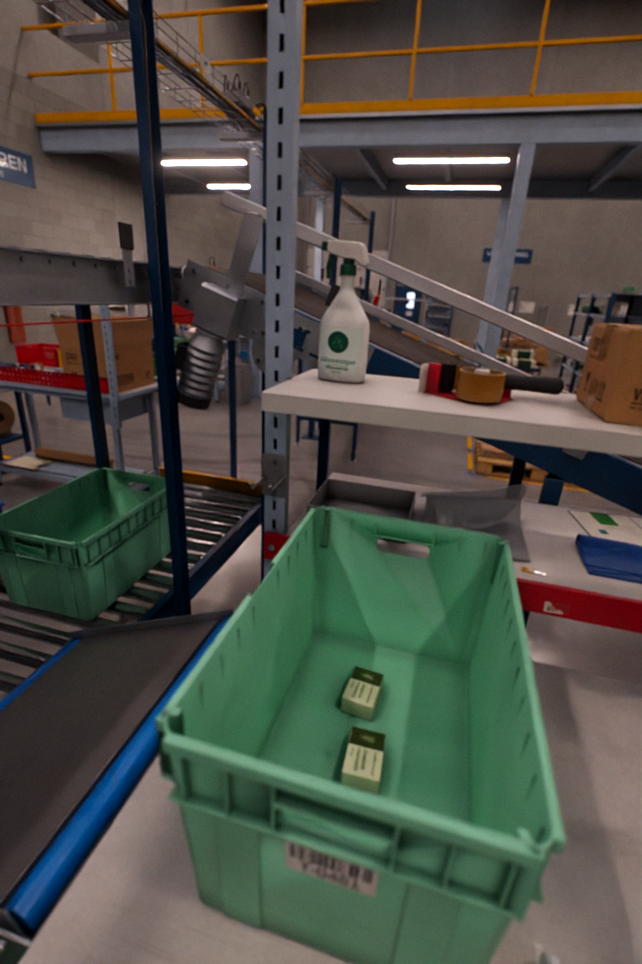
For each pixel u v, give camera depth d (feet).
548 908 2.050
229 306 4.549
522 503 4.530
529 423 2.456
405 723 2.887
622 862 2.236
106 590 5.426
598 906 2.067
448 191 27.970
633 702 3.153
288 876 1.710
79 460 12.653
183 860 2.145
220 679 2.014
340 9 46.211
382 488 4.211
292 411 2.788
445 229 50.356
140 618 5.425
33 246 23.374
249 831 1.645
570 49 42.760
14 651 4.831
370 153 23.245
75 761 2.725
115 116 21.422
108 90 26.437
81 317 6.890
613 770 2.680
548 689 3.219
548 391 2.937
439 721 2.915
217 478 9.090
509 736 1.955
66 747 2.875
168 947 1.861
